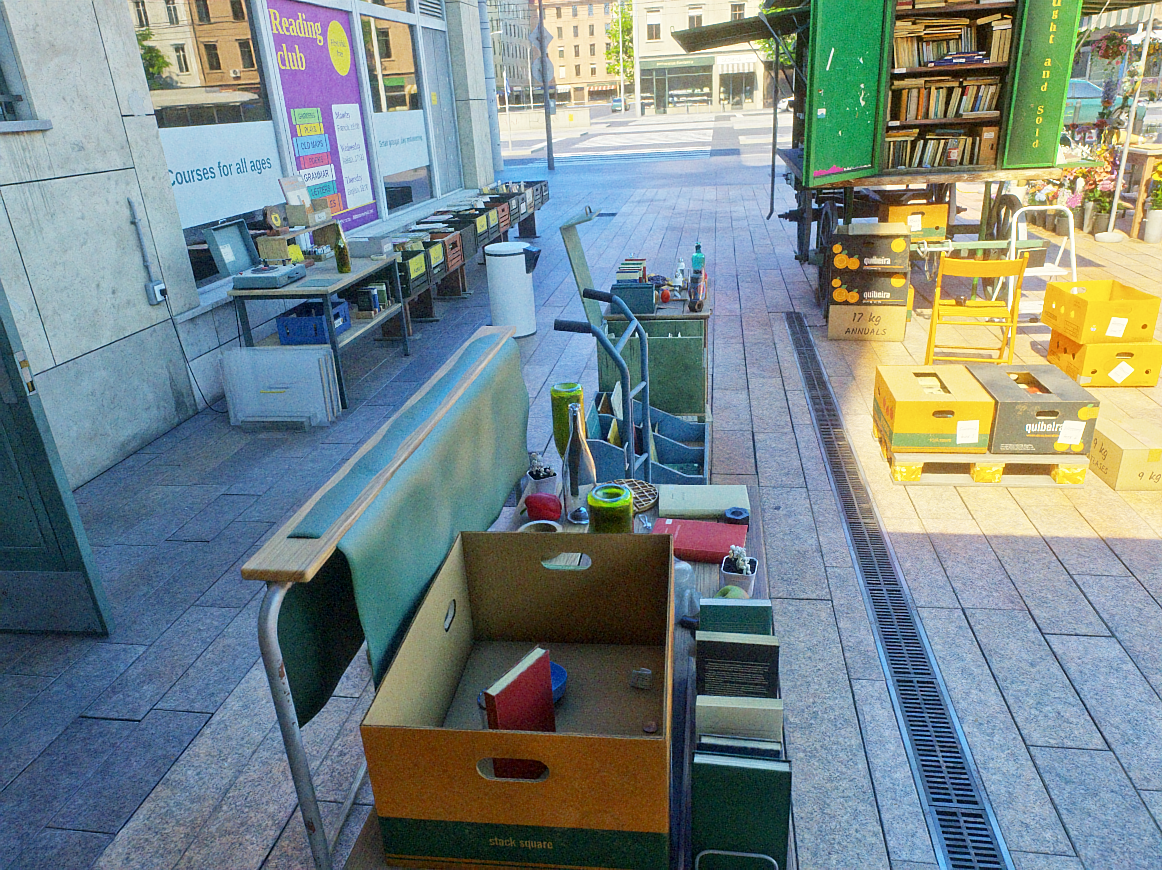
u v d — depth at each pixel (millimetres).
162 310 4793
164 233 4805
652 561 1455
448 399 1519
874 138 5561
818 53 4906
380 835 1174
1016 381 3961
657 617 1501
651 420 3593
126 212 4494
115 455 4427
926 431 3611
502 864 1095
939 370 3925
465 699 1416
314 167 7092
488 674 1474
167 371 4841
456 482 1508
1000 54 5380
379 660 1168
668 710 1068
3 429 2626
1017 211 5465
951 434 3598
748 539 1883
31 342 3877
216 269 6357
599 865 1074
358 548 1087
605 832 1049
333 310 5063
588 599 1504
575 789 1025
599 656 1503
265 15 6216
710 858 1059
